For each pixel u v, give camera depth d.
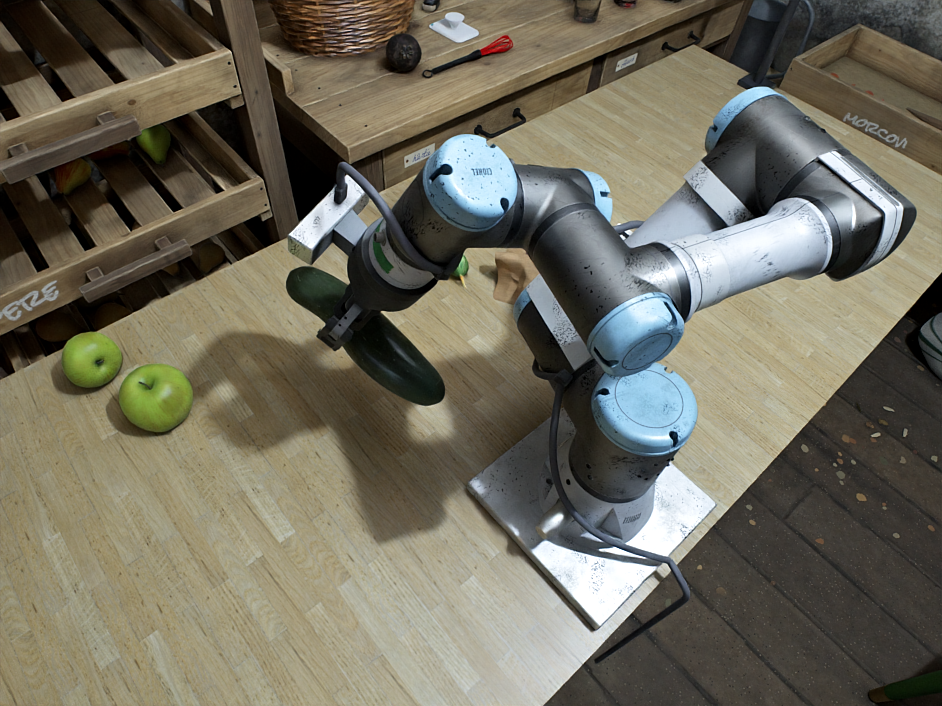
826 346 0.849
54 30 0.942
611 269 0.393
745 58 1.926
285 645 0.587
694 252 0.407
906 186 1.087
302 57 1.156
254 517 0.662
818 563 1.480
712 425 0.762
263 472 0.694
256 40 0.839
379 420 0.743
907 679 1.198
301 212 1.834
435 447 0.725
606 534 0.630
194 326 0.814
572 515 0.598
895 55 1.801
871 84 1.814
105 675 0.562
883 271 0.948
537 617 0.615
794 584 1.447
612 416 0.501
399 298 0.507
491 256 0.920
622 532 0.619
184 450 0.705
